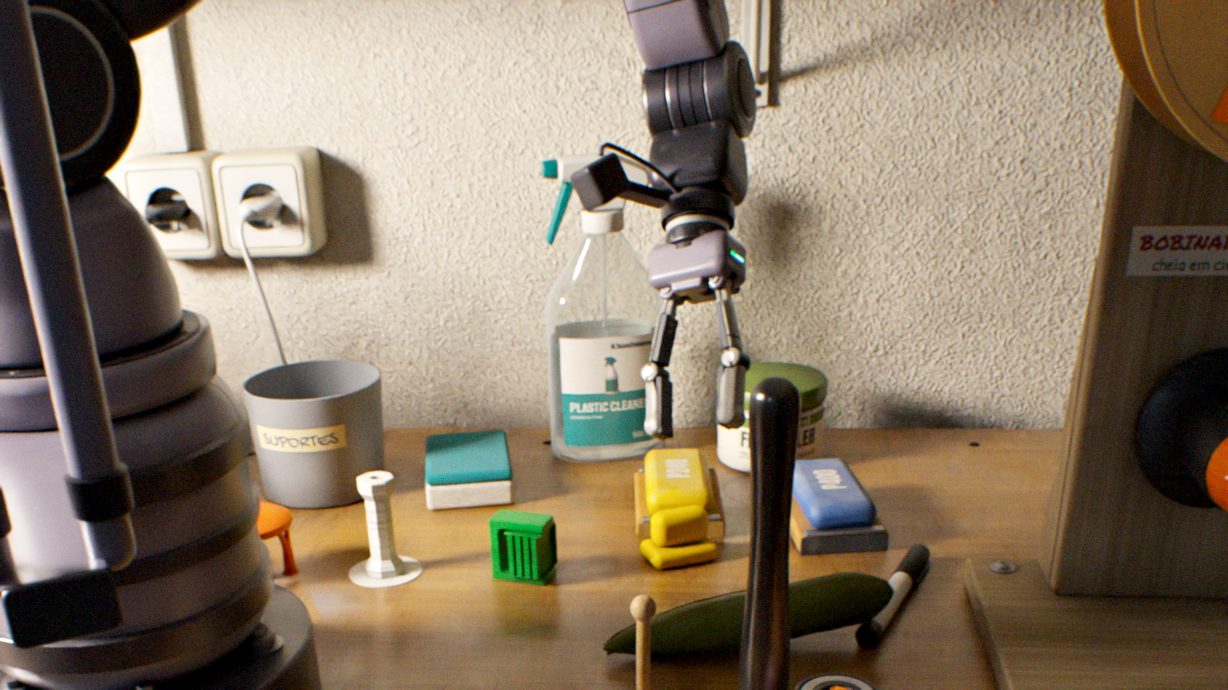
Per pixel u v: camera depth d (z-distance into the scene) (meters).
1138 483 0.765
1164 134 0.673
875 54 1.022
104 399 0.463
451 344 1.190
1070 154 1.035
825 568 0.902
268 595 0.732
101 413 0.462
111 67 0.587
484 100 1.082
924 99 1.032
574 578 0.909
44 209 0.424
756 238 1.105
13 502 0.541
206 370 0.666
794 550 0.930
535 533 0.884
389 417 1.233
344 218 1.148
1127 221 0.697
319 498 1.038
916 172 1.060
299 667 0.734
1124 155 0.681
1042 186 1.050
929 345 1.126
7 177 0.420
